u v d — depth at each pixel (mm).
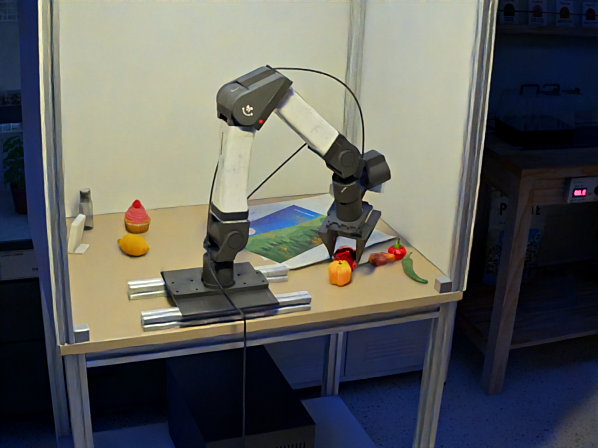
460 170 1844
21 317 2551
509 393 3128
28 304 2543
